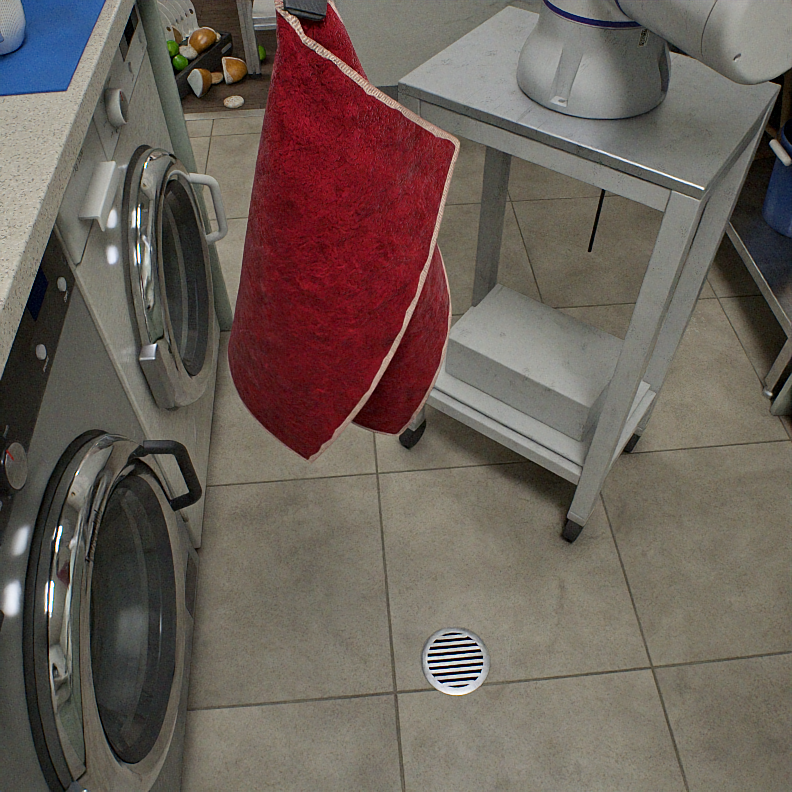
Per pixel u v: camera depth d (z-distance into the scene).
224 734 1.232
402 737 1.227
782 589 1.384
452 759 1.203
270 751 1.214
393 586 1.402
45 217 0.687
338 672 1.298
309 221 0.399
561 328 1.386
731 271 1.964
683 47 0.744
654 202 0.874
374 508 1.512
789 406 1.628
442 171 0.436
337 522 1.492
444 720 1.243
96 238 0.968
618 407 1.136
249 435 1.634
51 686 0.685
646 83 0.896
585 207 2.149
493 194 1.358
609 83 0.886
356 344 0.458
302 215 0.397
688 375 1.731
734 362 1.755
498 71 0.999
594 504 1.384
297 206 0.393
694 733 1.221
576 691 1.271
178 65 2.561
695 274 1.208
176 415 1.324
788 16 0.681
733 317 1.853
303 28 0.347
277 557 1.443
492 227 1.412
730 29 0.664
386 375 0.517
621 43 0.861
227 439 1.628
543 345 1.358
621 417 1.146
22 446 0.664
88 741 0.710
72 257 0.884
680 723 1.232
